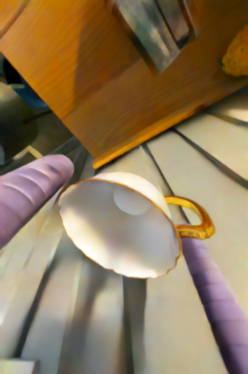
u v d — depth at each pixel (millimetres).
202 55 238
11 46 202
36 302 176
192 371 79
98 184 109
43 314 154
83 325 125
